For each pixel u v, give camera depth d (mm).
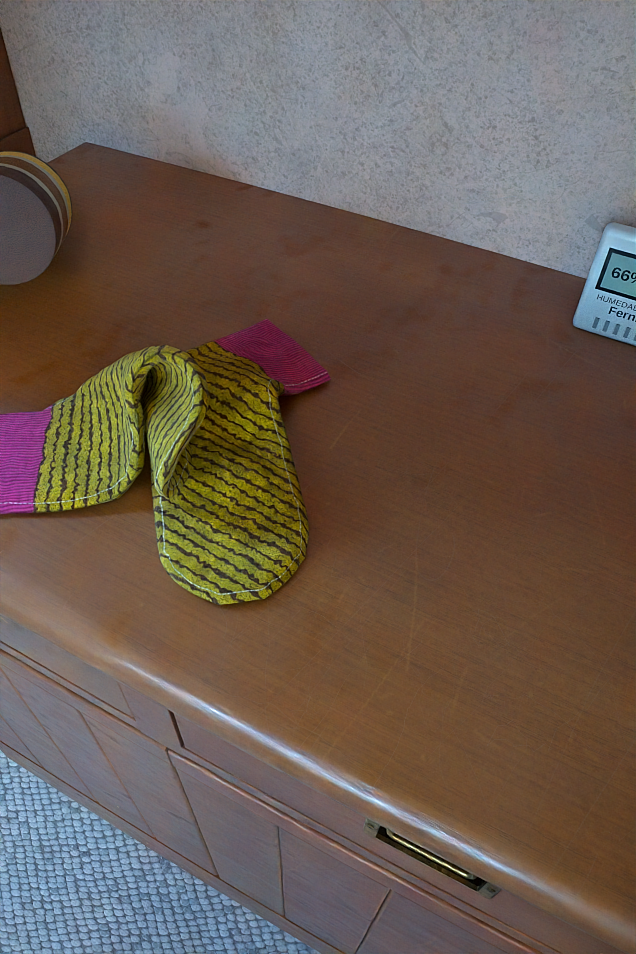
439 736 317
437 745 314
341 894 571
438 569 380
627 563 386
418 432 452
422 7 504
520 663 343
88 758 698
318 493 414
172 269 573
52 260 578
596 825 292
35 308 531
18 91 739
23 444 421
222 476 404
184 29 603
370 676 336
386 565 380
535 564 384
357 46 545
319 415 459
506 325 535
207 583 359
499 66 507
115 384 419
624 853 284
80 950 877
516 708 327
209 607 359
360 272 579
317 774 311
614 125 497
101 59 663
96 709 533
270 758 320
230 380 439
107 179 681
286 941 894
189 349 492
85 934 890
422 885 434
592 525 404
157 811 718
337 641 348
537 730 320
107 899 919
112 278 562
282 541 378
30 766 977
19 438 424
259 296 550
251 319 529
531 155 540
